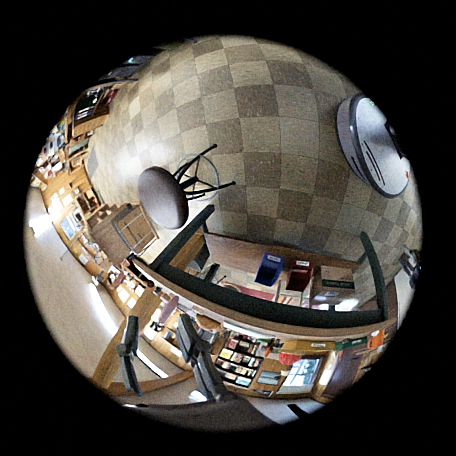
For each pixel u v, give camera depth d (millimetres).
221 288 480
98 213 1926
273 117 427
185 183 631
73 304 740
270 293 1621
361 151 173
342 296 495
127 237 1434
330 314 284
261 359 1615
